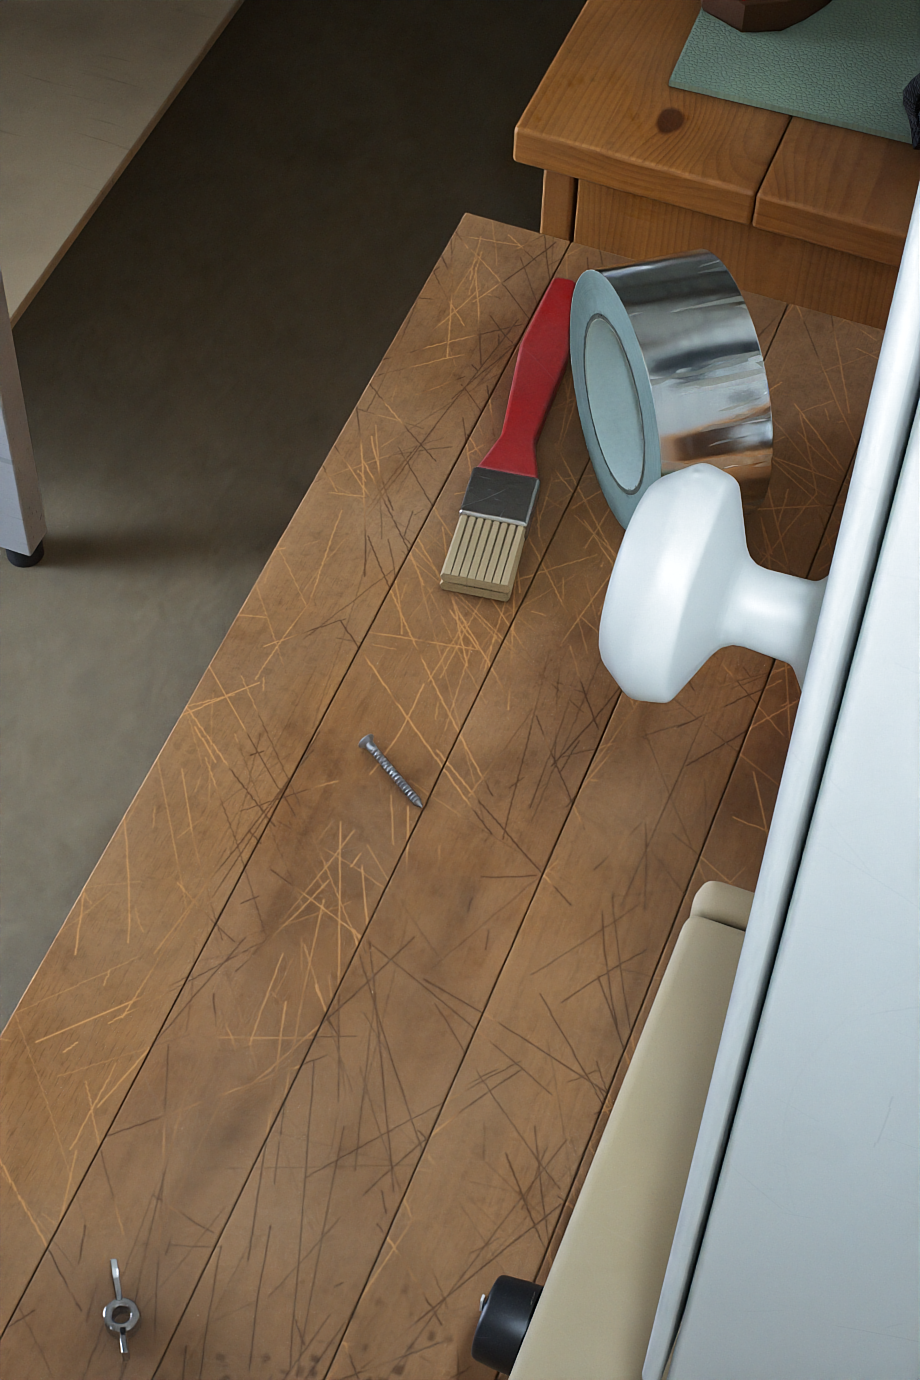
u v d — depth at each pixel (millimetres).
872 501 256
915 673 274
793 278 1276
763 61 1282
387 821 990
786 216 1229
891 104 1263
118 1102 911
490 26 2636
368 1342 856
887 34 1298
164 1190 890
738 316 1004
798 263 1267
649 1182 664
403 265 2406
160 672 2094
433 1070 922
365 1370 850
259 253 2411
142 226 2431
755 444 1011
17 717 2061
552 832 989
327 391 2300
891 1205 375
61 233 2091
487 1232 883
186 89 2561
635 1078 683
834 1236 390
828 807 300
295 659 1039
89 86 2209
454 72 2588
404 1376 849
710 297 1008
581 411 1105
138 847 980
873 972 325
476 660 1041
